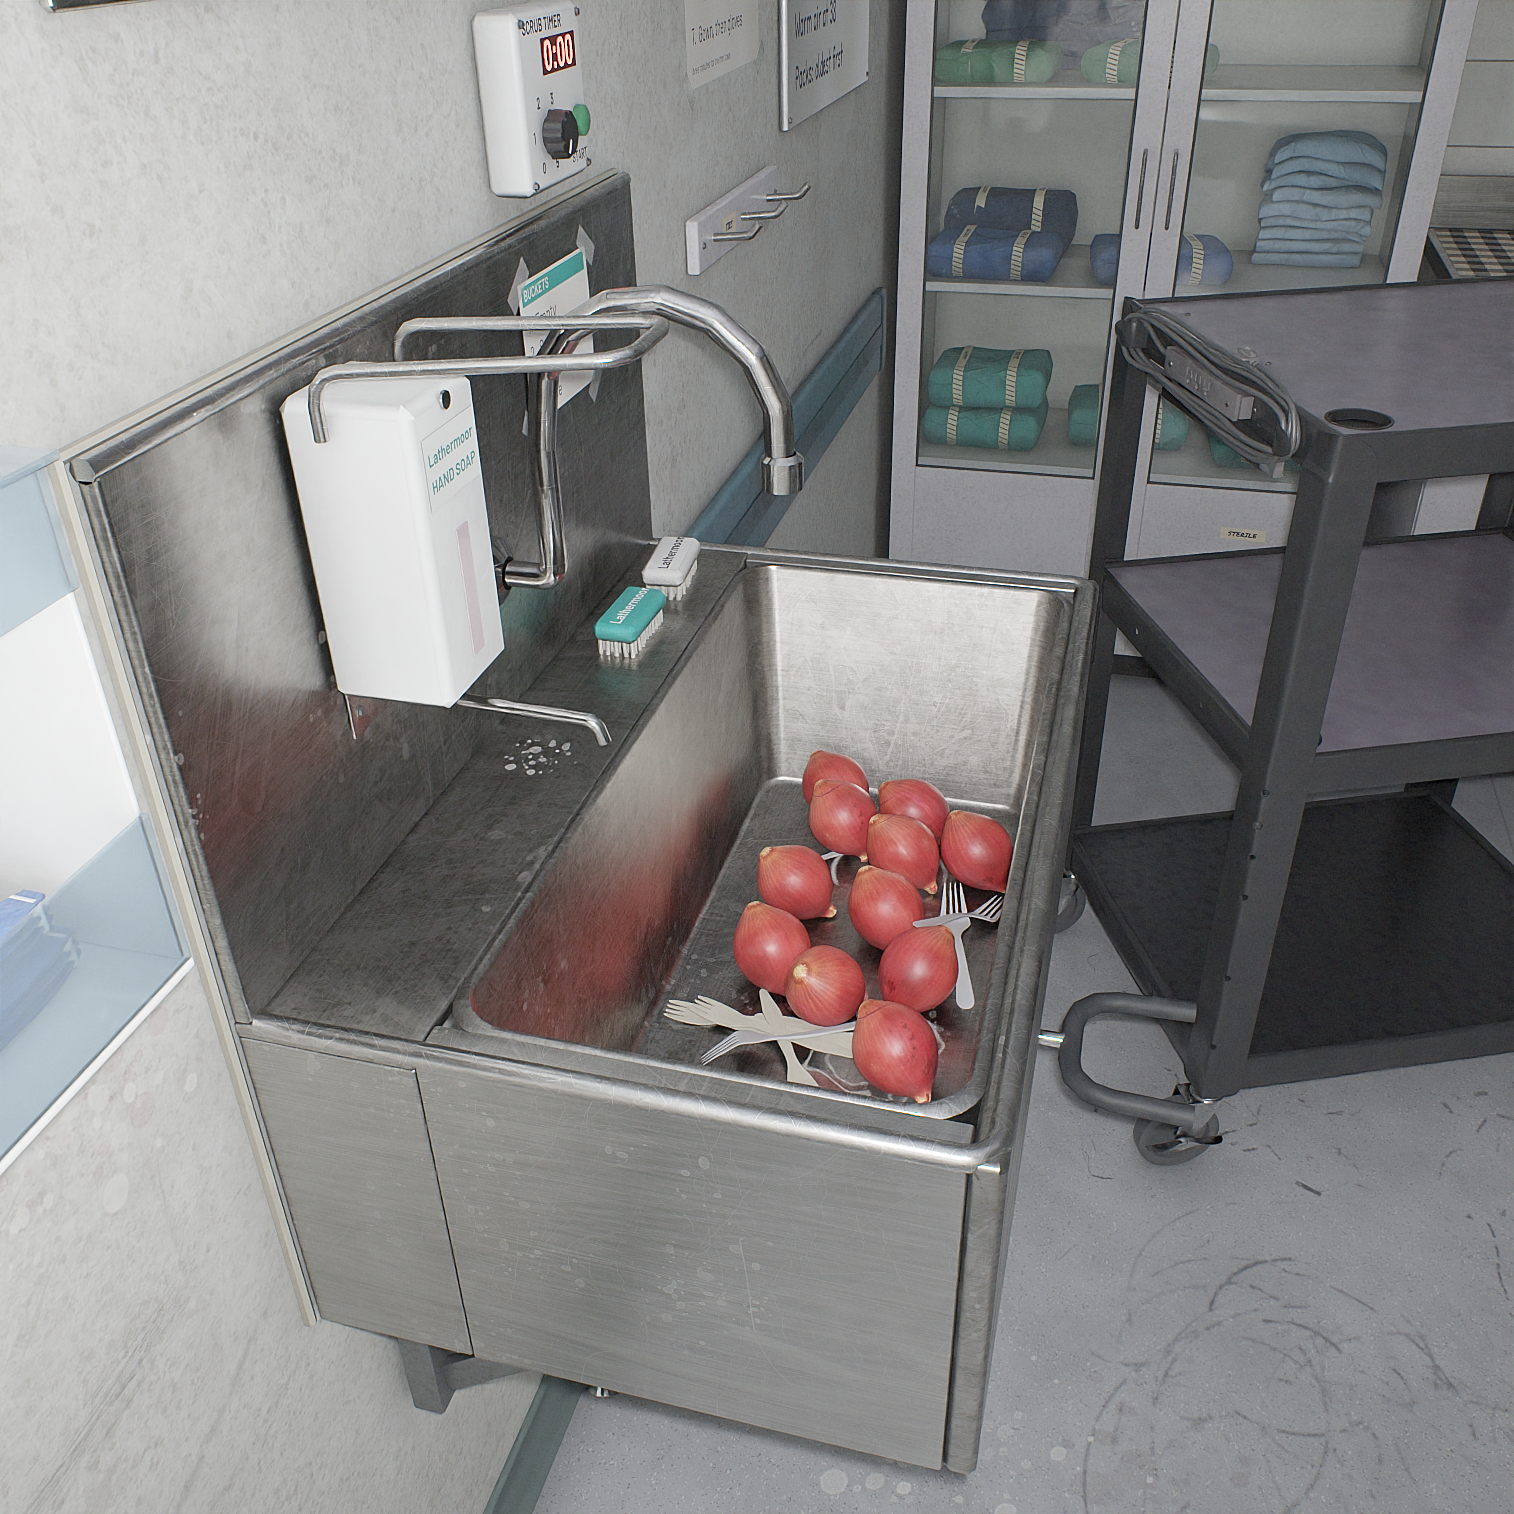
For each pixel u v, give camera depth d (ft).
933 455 9.603
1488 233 9.091
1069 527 9.586
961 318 9.075
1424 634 6.145
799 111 6.416
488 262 3.571
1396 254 8.195
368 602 2.927
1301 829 7.603
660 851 4.175
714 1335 3.078
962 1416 2.991
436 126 3.372
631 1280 3.055
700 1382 3.185
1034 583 4.691
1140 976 6.738
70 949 1.844
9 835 2.053
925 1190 2.659
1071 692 4.043
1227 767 9.308
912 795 4.749
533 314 3.849
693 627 4.474
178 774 2.622
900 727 5.022
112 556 2.385
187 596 2.574
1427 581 6.598
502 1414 4.899
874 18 7.892
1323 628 4.955
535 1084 2.801
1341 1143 6.560
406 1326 3.396
